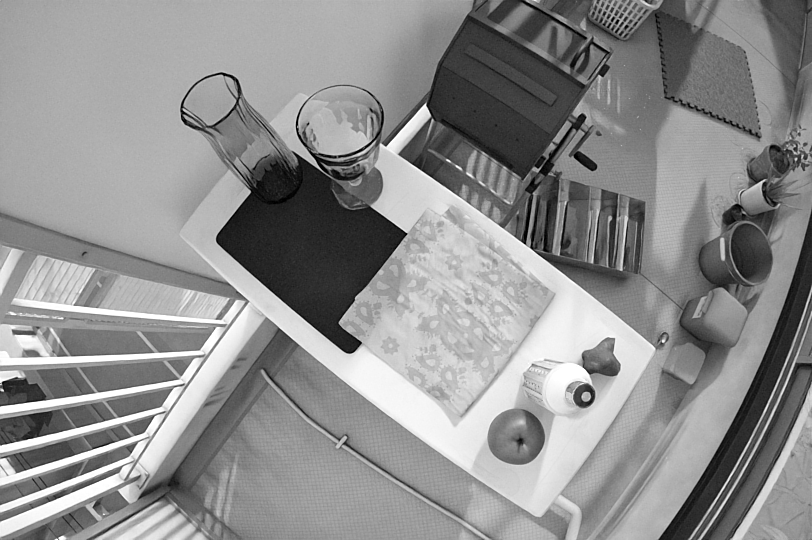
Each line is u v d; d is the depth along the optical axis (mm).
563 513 1211
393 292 485
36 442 528
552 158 986
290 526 1216
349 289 491
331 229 505
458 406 457
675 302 1340
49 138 294
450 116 900
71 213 374
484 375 464
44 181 315
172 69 385
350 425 1285
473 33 747
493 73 764
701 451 1005
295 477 1251
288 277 495
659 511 987
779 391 852
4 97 224
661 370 1296
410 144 1279
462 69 784
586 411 462
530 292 481
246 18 425
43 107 268
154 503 1072
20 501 537
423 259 492
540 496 443
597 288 1356
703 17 1610
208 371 1129
